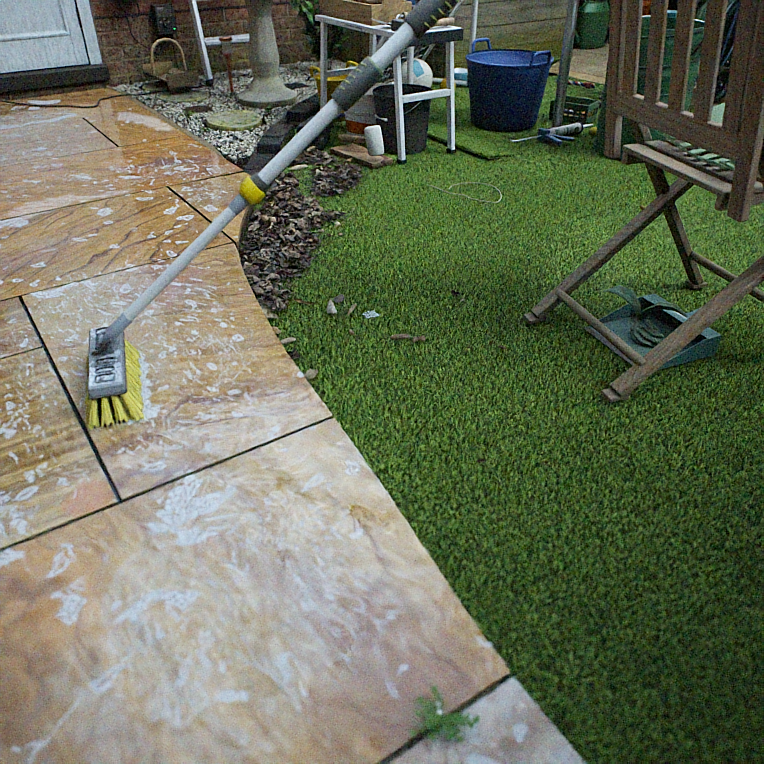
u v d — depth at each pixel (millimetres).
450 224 2370
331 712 845
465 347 1697
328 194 2558
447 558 1162
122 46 3895
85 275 1863
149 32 3935
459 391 1559
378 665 896
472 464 1351
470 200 2546
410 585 1001
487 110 3243
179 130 3058
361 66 1219
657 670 977
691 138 1335
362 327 1775
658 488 1295
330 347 1695
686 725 920
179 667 898
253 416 1337
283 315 1852
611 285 1963
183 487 1176
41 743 818
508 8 4278
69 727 834
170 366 1486
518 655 1012
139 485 1181
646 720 921
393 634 934
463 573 1136
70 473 1209
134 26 3877
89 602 984
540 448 1395
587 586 1109
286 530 1092
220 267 1891
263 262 2053
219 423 1320
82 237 2079
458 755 804
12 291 1791
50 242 2051
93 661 907
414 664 897
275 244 2173
